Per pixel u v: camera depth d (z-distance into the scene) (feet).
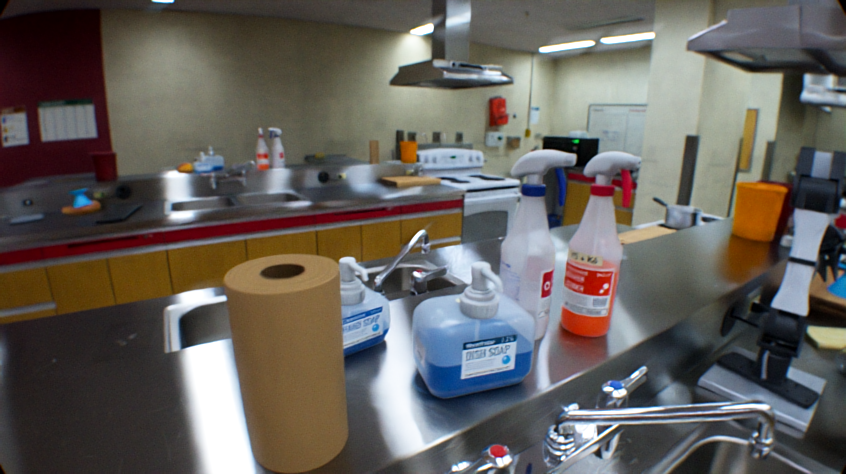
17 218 6.696
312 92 18.252
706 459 2.056
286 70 17.420
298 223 8.324
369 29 18.911
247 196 9.183
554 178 19.638
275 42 16.884
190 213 7.274
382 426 1.531
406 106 20.921
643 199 13.723
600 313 2.150
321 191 9.740
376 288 2.772
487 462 1.296
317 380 1.248
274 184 9.831
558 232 6.295
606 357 2.005
